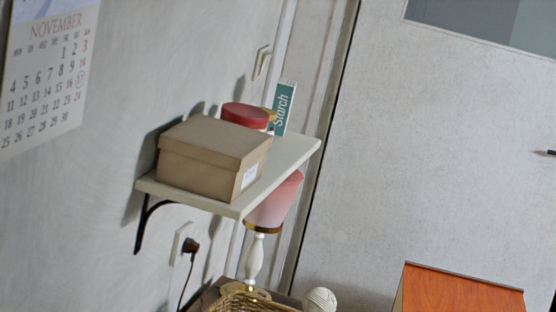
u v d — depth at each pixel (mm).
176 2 2007
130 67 1882
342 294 4002
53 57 1549
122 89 1876
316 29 3786
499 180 3833
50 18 1507
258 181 2227
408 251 3935
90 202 1885
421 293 3361
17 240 1644
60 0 1521
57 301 1872
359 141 3828
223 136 2132
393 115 3792
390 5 3681
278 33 2773
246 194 2139
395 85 3760
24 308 1744
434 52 3717
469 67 3724
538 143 3785
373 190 3877
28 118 1526
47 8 1490
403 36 3709
